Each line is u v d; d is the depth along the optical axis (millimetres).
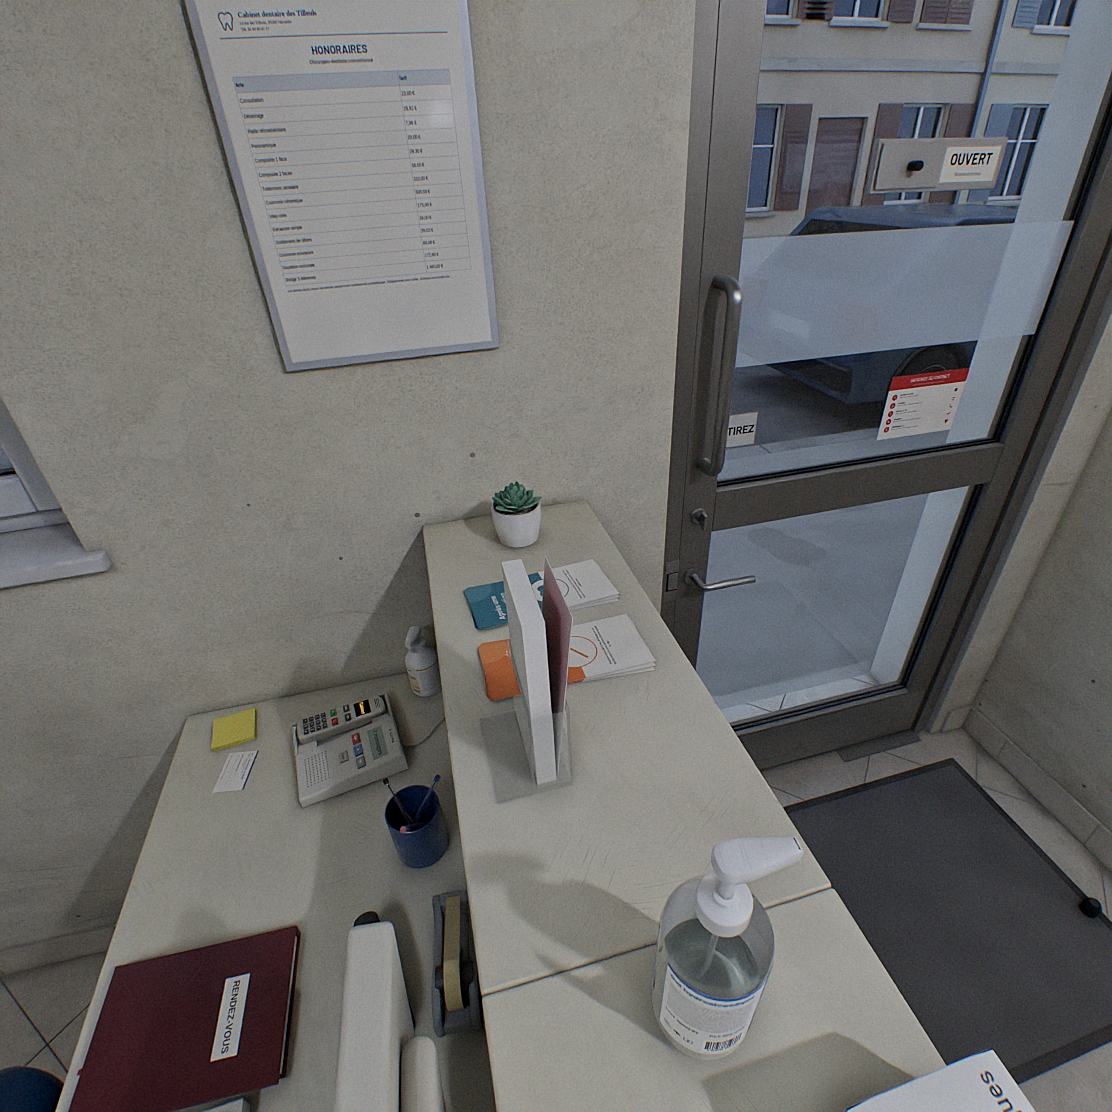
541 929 487
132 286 778
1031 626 1649
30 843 1237
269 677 1165
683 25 776
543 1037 424
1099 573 1444
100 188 716
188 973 748
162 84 681
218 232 772
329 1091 660
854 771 1828
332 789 979
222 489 950
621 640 777
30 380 804
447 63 729
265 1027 695
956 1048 1227
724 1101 388
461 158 786
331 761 1016
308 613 1111
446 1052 688
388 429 967
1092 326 1239
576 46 761
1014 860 1559
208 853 913
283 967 751
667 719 669
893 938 1419
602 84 790
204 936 809
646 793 591
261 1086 647
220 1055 672
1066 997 1289
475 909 503
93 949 1456
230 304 819
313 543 1039
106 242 746
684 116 834
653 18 765
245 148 723
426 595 1155
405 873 876
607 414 1049
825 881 508
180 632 1065
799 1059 405
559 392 1006
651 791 592
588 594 865
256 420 908
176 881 876
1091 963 1341
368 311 857
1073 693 1559
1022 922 1428
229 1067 662
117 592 996
